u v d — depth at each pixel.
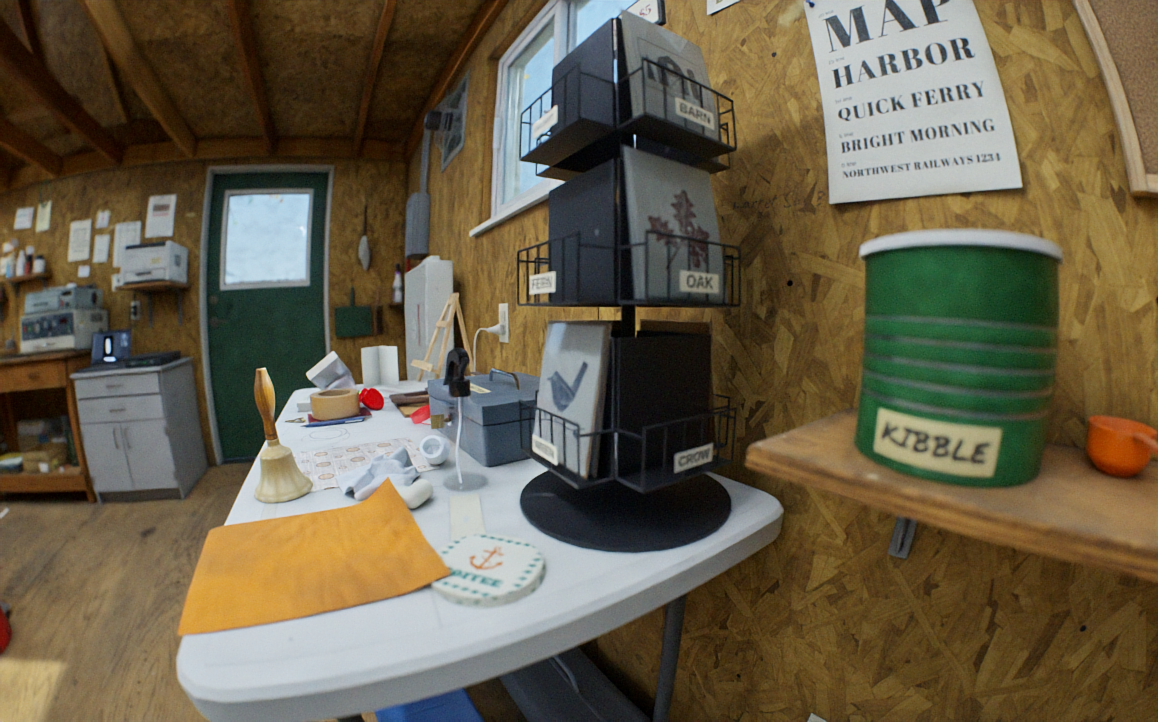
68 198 1.200
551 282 0.381
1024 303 0.162
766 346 0.502
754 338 0.516
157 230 1.718
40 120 0.786
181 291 1.887
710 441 0.475
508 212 1.091
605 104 0.356
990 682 0.233
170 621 0.765
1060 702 0.152
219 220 2.041
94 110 1.126
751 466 0.298
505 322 1.195
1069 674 0.157
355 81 1.691
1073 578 0.187
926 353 0.206
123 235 1.559
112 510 1.221
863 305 0.391
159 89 1.074
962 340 0.187
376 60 1.375
